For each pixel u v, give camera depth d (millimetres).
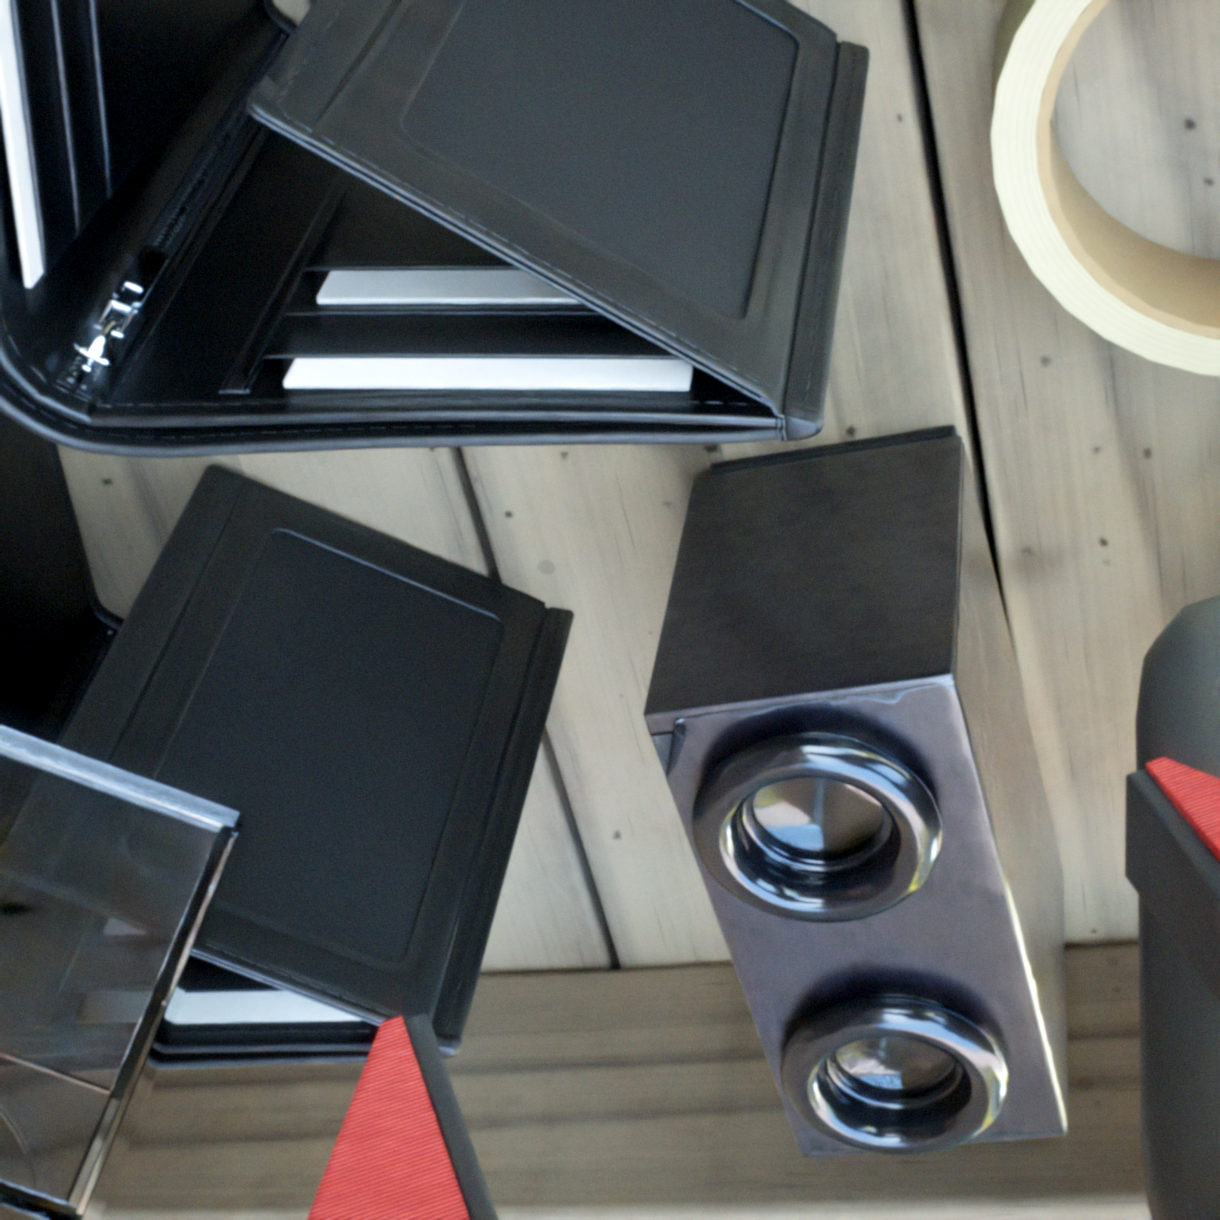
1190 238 379
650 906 499
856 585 371
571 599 448
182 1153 492
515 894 504
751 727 357
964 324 397
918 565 370
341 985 356
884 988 390
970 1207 435
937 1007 385
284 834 376
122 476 446
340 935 364
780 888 370
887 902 366
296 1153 485
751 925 385
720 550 392
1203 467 407
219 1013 370
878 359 403
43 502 437
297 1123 492
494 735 414
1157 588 425
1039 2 330
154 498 448
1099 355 396
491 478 432
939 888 373
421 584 437
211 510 427
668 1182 455
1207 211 375
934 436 407
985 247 386
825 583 374
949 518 379
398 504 440
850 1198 442
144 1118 503
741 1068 477
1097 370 398
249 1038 365
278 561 425
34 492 432
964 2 359
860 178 381
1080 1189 431
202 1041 366
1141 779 180
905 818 354
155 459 442
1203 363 364
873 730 353
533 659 437
